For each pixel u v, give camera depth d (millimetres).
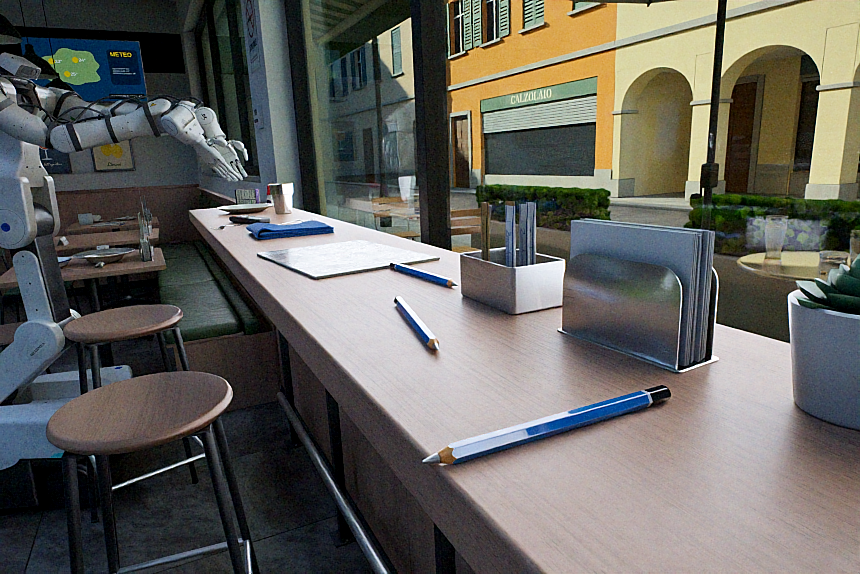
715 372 407
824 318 311
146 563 1362
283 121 2295
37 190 2066
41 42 4983
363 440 1690
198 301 3198
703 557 225
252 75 2489
